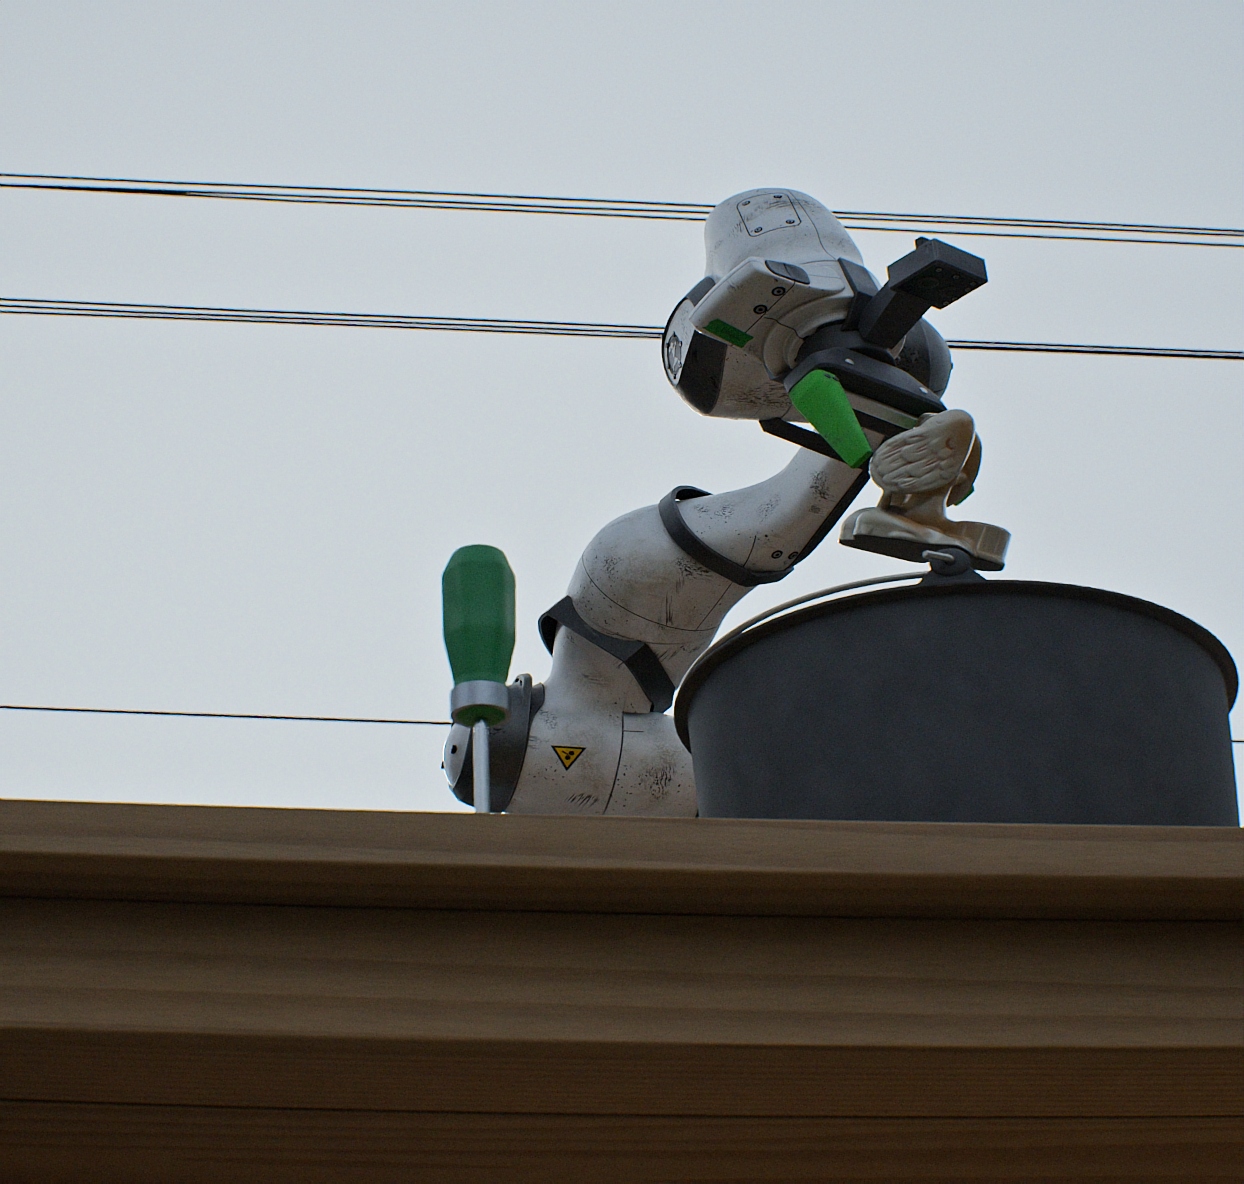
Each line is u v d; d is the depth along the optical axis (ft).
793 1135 4.671
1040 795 4.627
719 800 4.948
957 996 3.805
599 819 3.776
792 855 3.767
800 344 5.916
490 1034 3.705
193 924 3.770
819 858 3.767
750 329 5.900
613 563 6.700
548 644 7.095
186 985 3.709
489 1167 4.789
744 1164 4.799
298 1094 4.459
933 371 6.341
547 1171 4.813
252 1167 4.778
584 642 6.834
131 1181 4.844
